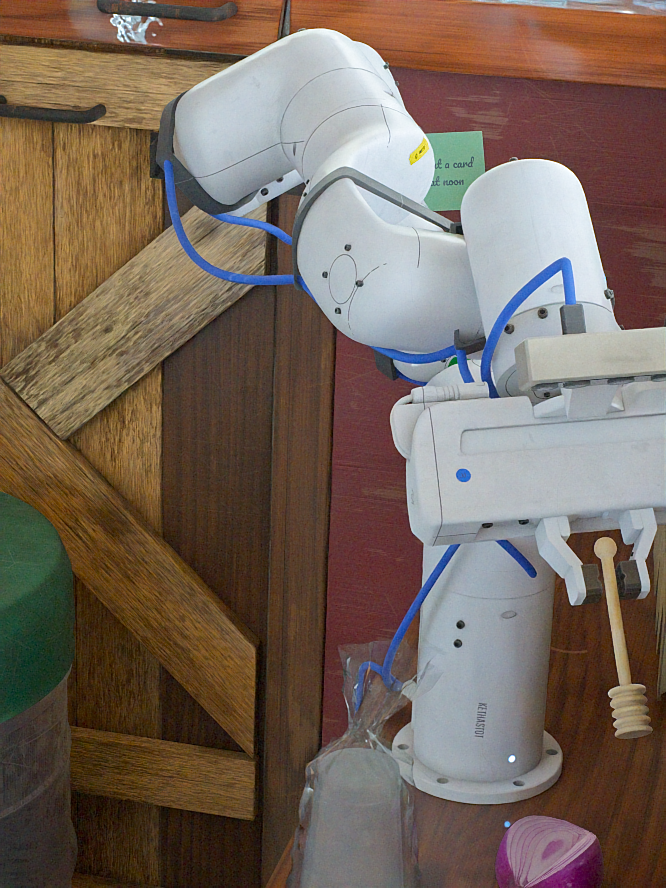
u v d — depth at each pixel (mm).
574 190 1297
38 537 2027
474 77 1985
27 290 2192
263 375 2160
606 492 1222
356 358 2107
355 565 2183
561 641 1834
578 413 1227
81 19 2002
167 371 2184
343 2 1937
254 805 2313
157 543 2234
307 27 1953
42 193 2151
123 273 2139
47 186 2148
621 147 1975
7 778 1953
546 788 1603
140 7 1941
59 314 2193
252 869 2362
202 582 2250
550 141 1989
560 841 1453
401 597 2183
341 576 2191
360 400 2121
